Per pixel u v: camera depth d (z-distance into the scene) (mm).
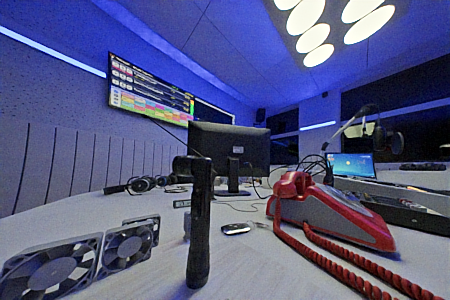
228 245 230
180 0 1551
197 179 160
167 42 1980
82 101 1554
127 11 1697
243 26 1745
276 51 2060
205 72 2478
